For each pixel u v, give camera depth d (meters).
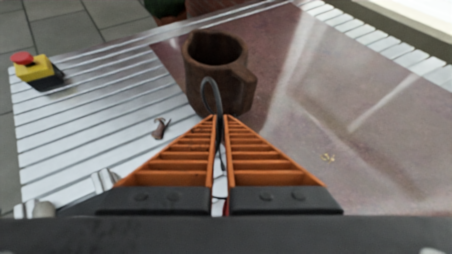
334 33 0.613
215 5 1.650
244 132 0.137
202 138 0.128
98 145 0.418
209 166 0.086
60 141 0.425
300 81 0.505
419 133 0.416
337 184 0.362
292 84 0.500
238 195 0.068
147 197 0.066
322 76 0.513
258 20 0.661
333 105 0.461
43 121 0.455
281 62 0.545
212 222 0.050
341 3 0.779
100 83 0.518
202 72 0.295
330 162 0.386
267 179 0.083
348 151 0.397
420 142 0.405
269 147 0.109
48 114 0.466
